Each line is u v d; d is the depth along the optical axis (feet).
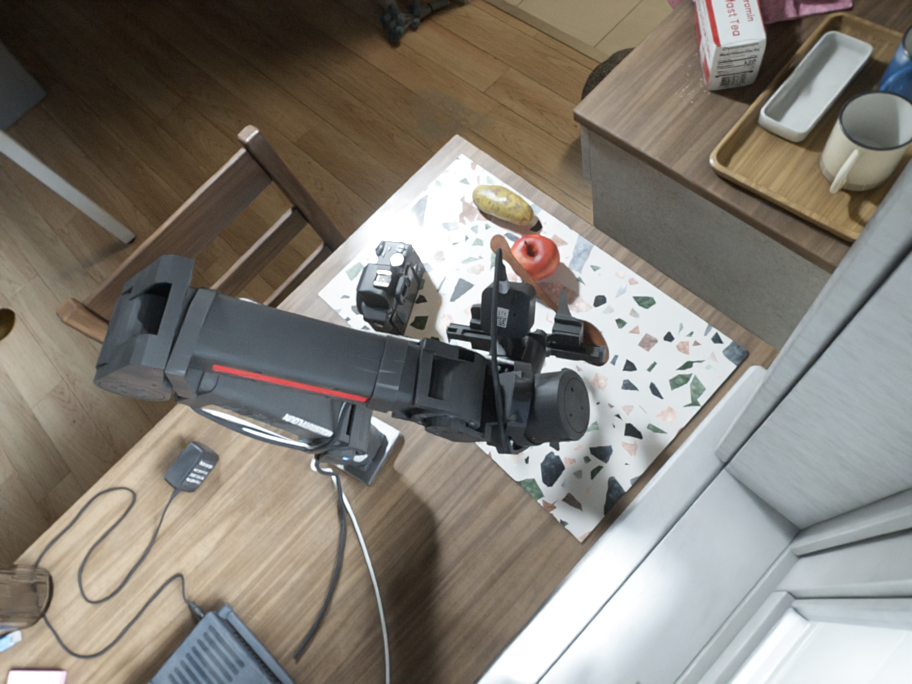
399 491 2.656
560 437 1.801
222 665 2.432
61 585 2.817
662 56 3.003
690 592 1.732
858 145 2.310
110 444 5.934
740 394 1.899
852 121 2.511
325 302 3.080
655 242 3.409
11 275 7.014
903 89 2.500
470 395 1.747
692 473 1.845
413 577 2.514
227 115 7.238
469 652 2.371
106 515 2.900
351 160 6.605
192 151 7.141
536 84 6.468
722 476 1.825
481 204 2.994
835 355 0.956
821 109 2.684
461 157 3.223
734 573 1.727
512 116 6.379
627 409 2.576
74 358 6.400
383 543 2.589
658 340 2.655
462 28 6.976
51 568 2.858
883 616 1.028
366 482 2.655
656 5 6.526
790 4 2.897
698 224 2.969
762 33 2.625
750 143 2.711
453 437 1.846
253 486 2.802
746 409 1.412
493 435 1.895
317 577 2.594
